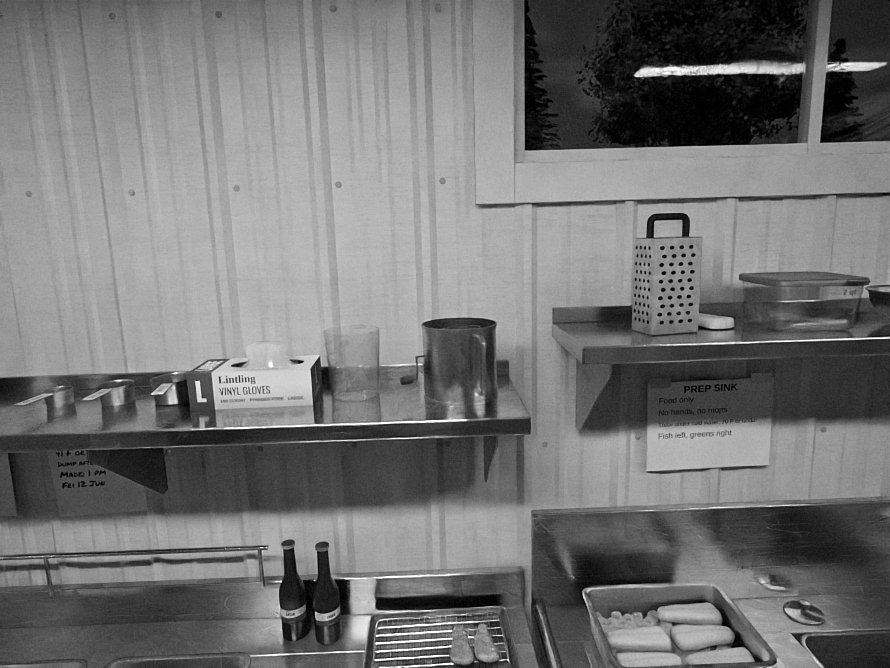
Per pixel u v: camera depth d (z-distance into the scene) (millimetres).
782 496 1428
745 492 1420
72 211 1261
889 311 1155
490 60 1206
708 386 1349
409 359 1343
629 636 1206
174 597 1386
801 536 1397
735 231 1303
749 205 1297
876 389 1384
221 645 1315
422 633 1333
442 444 1381
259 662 1260
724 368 1348
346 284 1308
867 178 1269
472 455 1387
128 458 1194
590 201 1284
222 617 1399
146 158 1244
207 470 1377
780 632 1306
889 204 1301
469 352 1094
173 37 1205
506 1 1186
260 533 1412
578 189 1258
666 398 1352
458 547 1433
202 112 1219
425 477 1392
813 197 1297
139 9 1194
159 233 1274
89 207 1264
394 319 1321
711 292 1331
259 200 1266
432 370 1124
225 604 1393
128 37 1201
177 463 1375
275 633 1349
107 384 1212
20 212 1260
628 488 1413
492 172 1247
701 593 1329
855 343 1054
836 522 1392
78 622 1392
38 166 1243
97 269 1288
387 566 1437
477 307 1324
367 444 1377
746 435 1373
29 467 1368
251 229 1280
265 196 1268
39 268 1285
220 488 1389
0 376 1323
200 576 1428
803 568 1412
